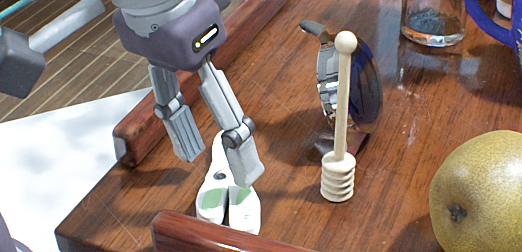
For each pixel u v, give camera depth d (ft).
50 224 1.979
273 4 2.119
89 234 1.399
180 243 1.273
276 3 2.140
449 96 1.790
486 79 1.856
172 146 1.637
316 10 2.199
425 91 1.810
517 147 1.191
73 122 2.396
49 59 6.987
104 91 6.467
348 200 1.473
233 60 1.953
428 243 1.361
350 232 1.394
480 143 1.223
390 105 1.760
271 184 1.520
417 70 1.896
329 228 1.405
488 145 1.206
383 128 1.680
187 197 1.490
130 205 1.471
